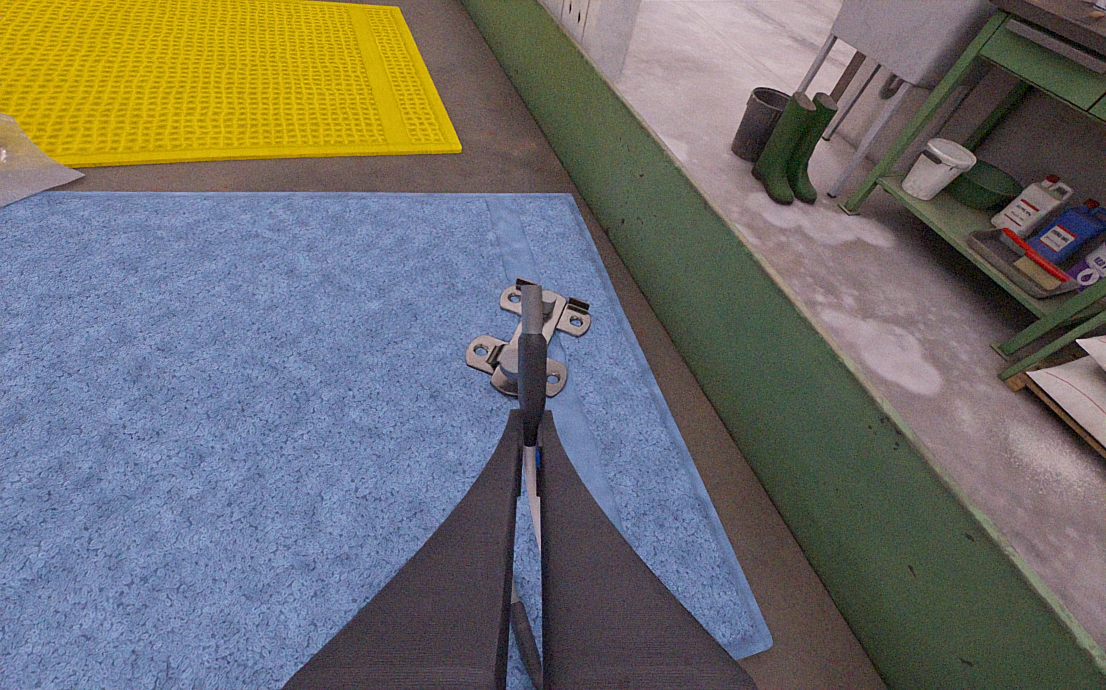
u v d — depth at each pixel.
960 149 1.918
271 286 0.271
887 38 1.872
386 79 0.445
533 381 0.133
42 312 0.236
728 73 3.018
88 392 0.216
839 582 0.215
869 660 0.209
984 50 1.623
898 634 0.192
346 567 0.191
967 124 2.161
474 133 0.420
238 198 0.310
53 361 0.222
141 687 0.159
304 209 0.315
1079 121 1.832
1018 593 0.150
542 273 0.318
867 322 1.713
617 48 0.361
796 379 0.217
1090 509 1.367
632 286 0.332
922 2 1.735
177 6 0.460
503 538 0.085
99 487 0.193
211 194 0.308
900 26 1.819
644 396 0.270
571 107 0.375
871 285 1.861
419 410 0.240
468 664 0.059
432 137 0.398
